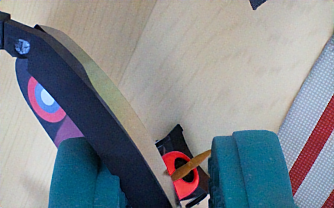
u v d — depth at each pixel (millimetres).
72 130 294
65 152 106
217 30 332
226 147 106
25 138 411
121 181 100
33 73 101
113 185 98
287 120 324
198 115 349
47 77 100
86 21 368
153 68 355
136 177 100
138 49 356
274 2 314
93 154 104
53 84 100
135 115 139
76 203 94
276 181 98
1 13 108
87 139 100
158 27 347
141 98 363
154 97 359
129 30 356
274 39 319
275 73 323
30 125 407
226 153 104
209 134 349
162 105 358
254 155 102
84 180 99
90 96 100
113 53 365
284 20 314
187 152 352
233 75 334
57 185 99
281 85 323
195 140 354
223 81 337
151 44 352
